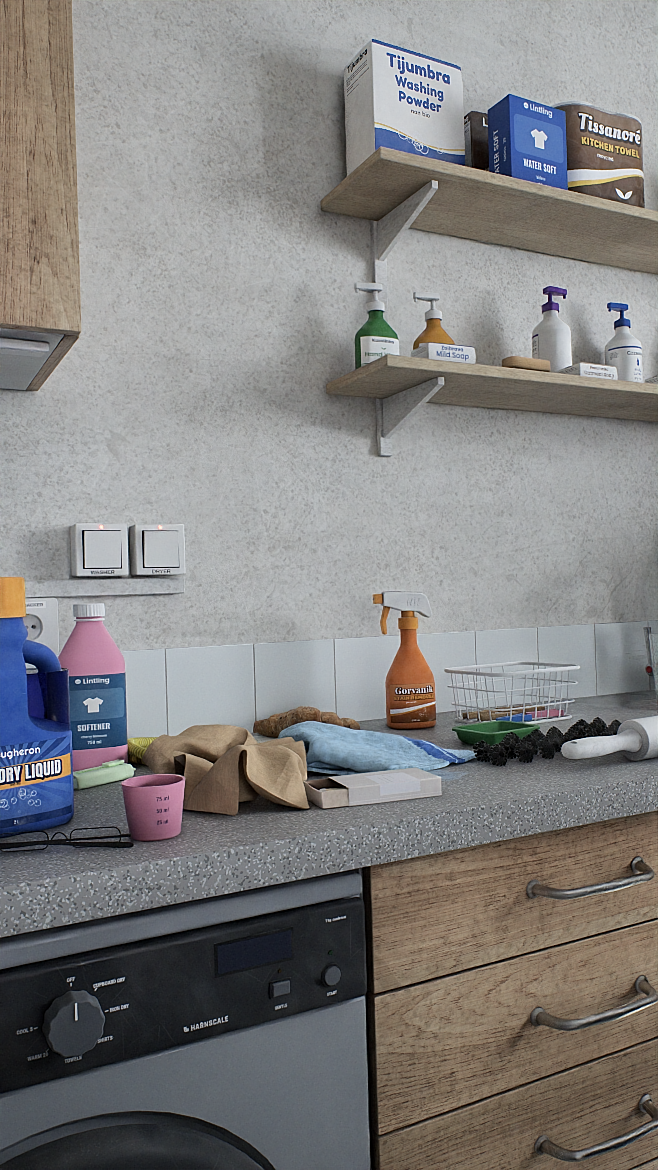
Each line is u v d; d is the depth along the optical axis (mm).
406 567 1637
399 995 924
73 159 1057
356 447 1594
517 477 1760
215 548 1468
